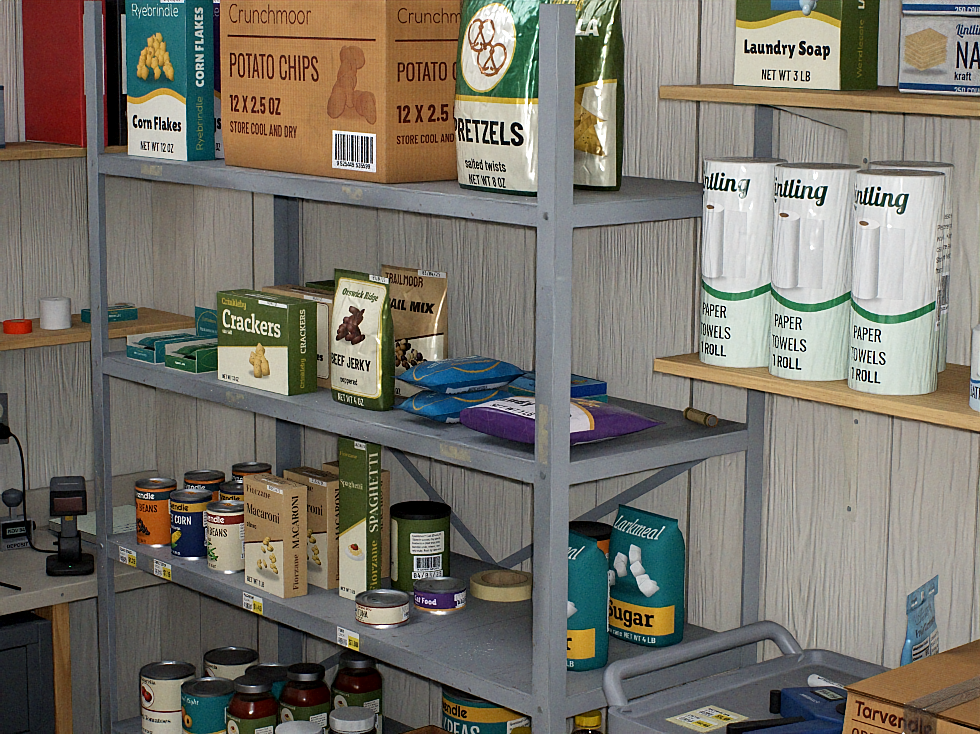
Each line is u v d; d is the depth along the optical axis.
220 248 4.310
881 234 2.696
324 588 3.571
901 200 2.680
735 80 2.942
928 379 2.732
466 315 3.754
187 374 3.641
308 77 3.328
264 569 3.548
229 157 3.529
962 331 2.955
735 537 3.322
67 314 4.198
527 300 3.628
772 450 3.245
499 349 3.697
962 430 2.973
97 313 3.815
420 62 3.208
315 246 4.067
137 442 4.540
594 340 3.515
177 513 3.738
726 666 3.251
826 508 3.176
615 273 3.461
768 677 3.101
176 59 3.614
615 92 3.089
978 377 2.611
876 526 3.107
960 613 3.008
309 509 3.579
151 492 3.814
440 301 3.371
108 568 3.926
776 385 2.825
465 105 3.072
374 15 3.175
